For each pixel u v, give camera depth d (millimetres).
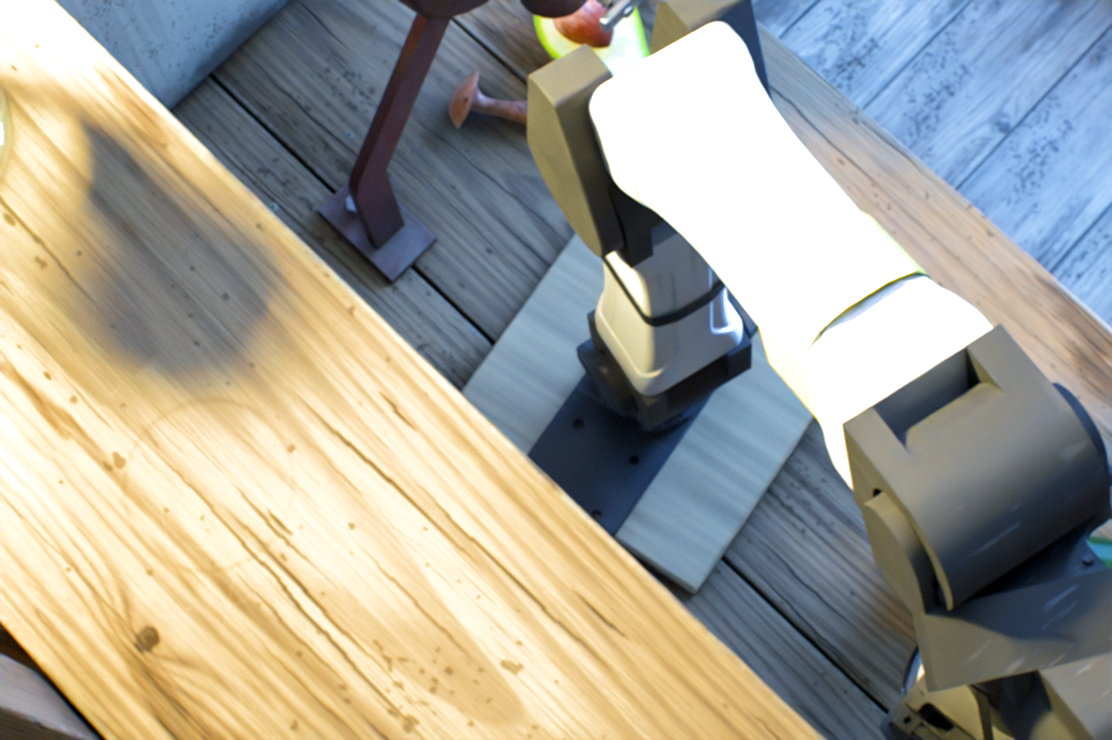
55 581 680
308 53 1309
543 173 868
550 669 665
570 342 1227
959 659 666
